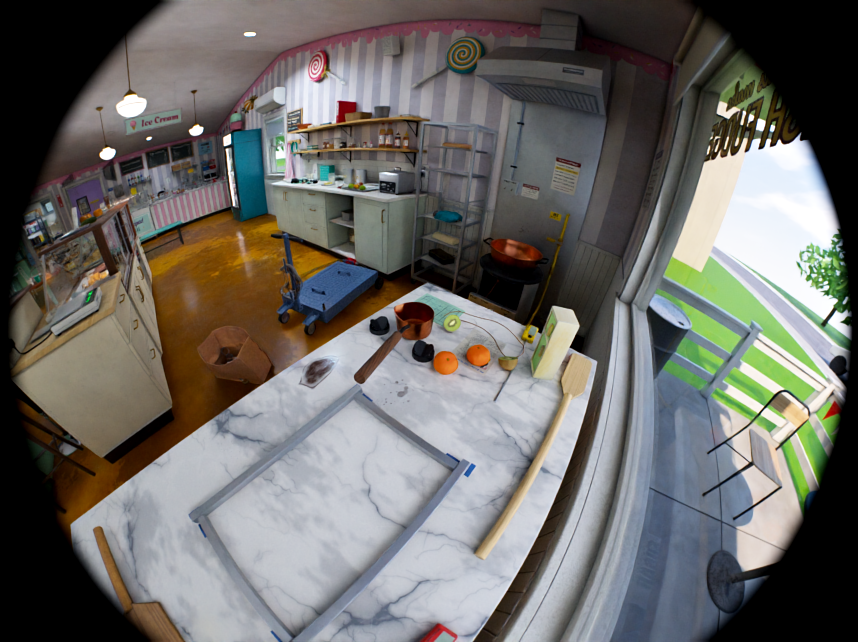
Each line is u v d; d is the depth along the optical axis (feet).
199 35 3.980
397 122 7.818
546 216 6.698
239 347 5.501
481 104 6.010
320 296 7.184
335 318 7.404
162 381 3.912
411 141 7.954
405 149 7.319
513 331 3.038
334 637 0.737
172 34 3.161
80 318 1.931
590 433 2.580
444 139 7.084
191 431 3.921
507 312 6.350
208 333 6.297
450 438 1.917
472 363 2.499
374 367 1.808
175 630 0.443
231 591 0.784
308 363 2.374
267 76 10.080
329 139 9.181
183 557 0.822
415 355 2.516
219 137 17.856
